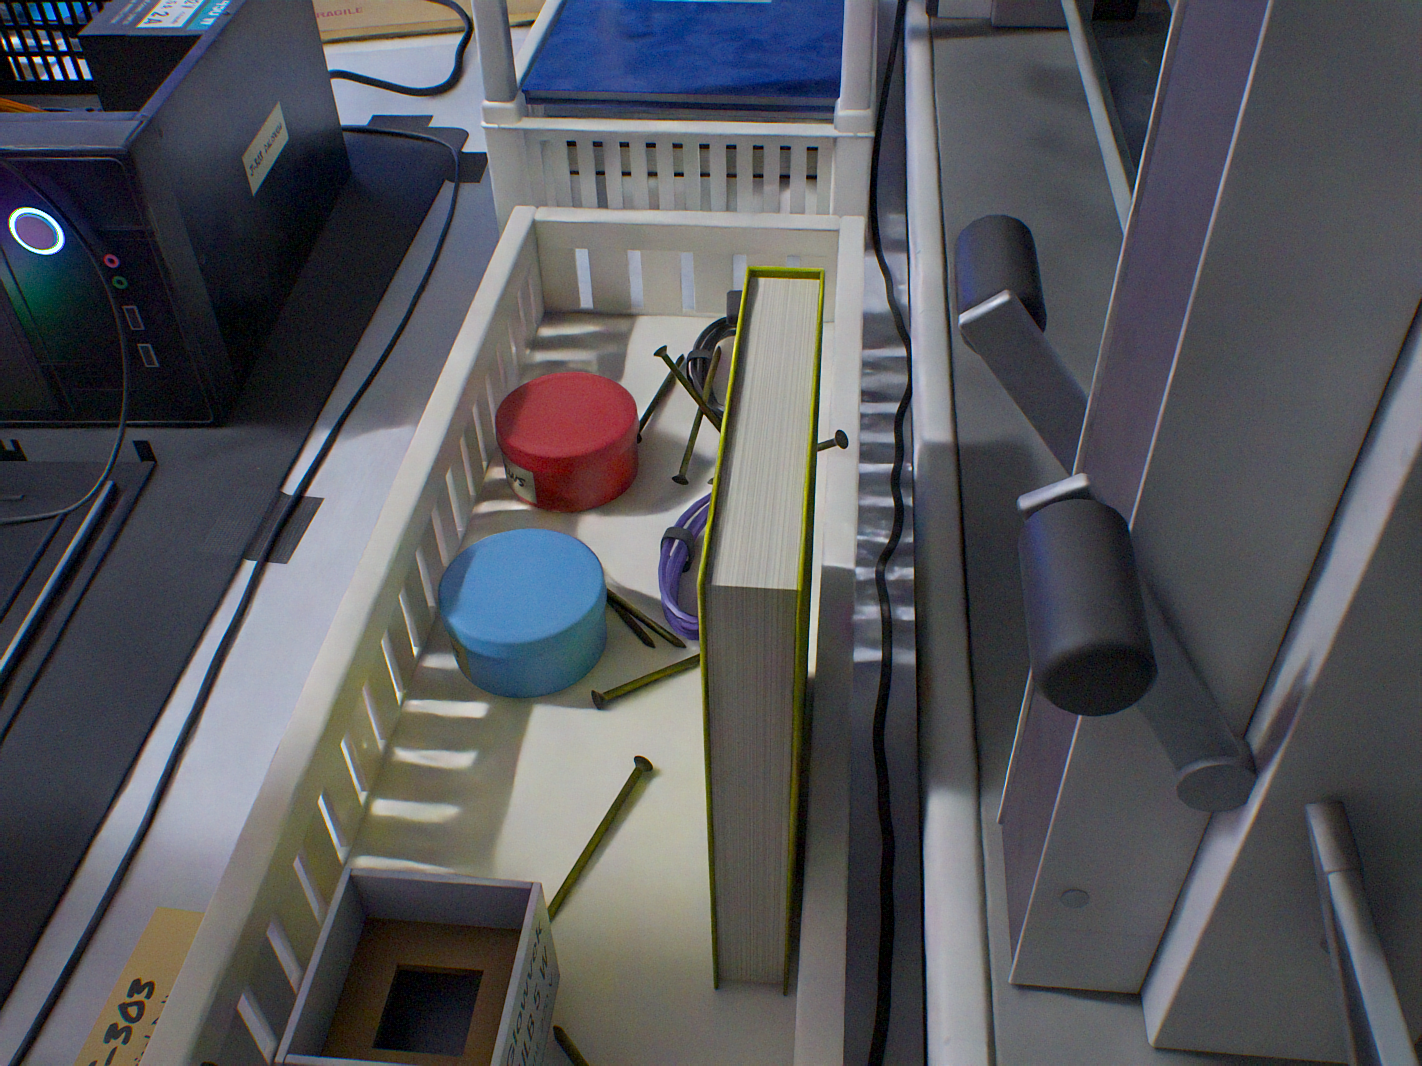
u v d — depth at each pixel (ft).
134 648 1.915
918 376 1.647
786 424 1.199
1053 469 1.490
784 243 2.381
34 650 1.907
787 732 1.162
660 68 2.757
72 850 1.655
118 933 1.576
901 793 1.704
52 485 2.194
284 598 2.000
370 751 1.673
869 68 2.453
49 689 1.859
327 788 1.534
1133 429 0.708
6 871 1.634
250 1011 1.498
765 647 1.089
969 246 0.863
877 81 3.370
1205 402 0.630
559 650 1.744
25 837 1.671
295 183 2.660
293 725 1.510
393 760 1.729
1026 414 0.851
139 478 2.197
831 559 1.698
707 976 1.489
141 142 1.993
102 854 1.661
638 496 2.120
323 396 2.374
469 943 1.403
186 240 2.150
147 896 1.614
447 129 3.192
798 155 2.596
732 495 1.126
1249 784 0.773
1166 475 0.663
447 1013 1.452
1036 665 0.588
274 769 1.463
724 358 2.407
